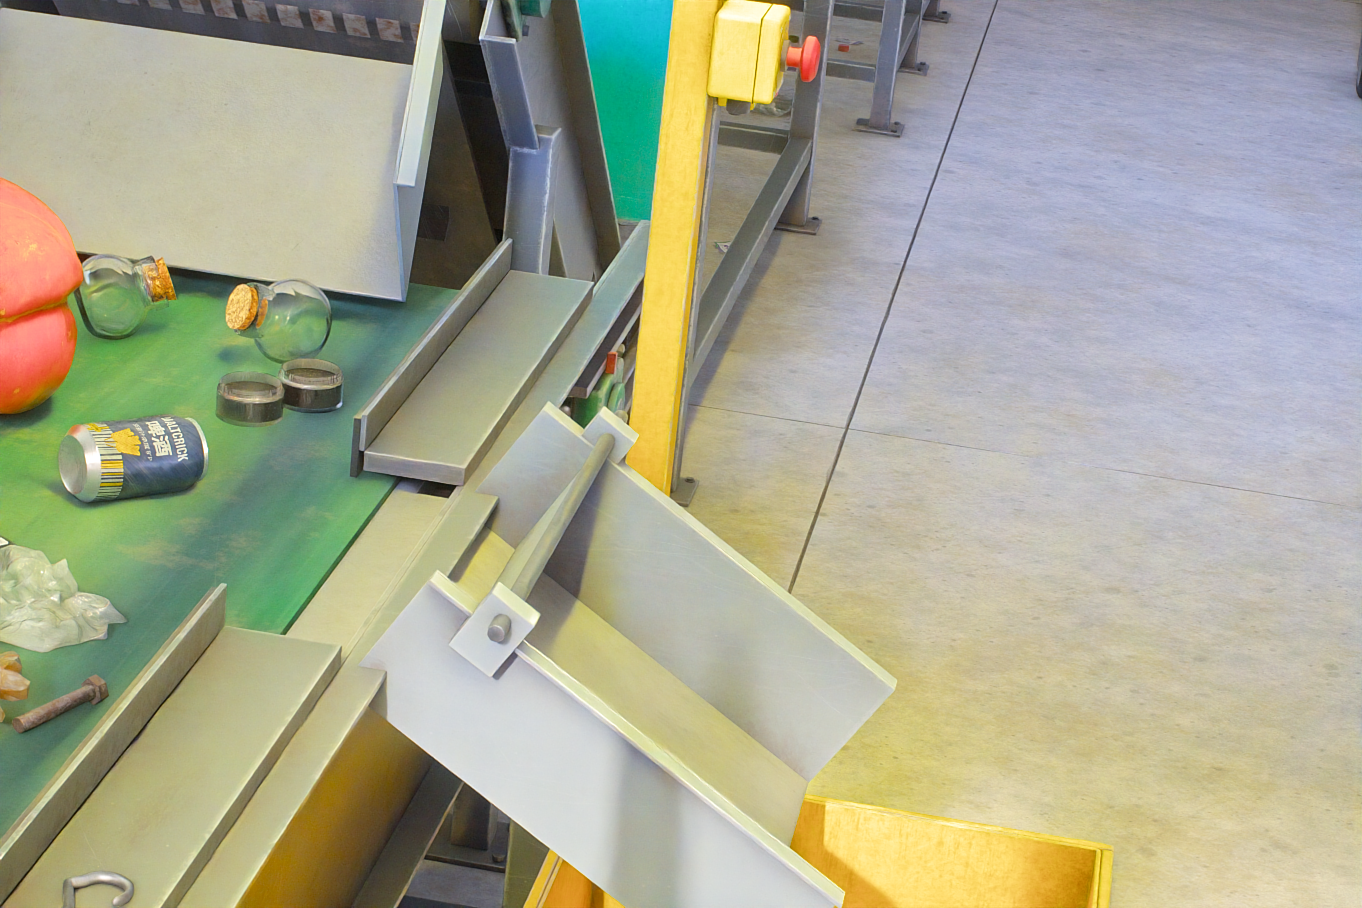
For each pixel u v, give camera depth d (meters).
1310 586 4.975
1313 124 8.208
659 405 2.751
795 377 5.708
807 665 2.616
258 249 3.070
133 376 2.833
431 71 3.017
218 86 3.238
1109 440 5.558
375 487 2.632
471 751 2.264
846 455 5.332
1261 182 7.530
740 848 2.254
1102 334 6.176
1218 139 7.919
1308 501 5.362
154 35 3.292
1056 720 4.371
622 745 2.242
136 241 3.075
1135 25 9.228
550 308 3.066
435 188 3.710
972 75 8.324
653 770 2.244
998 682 4.476
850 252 6.545
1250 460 5.537
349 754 2.329
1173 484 5.371
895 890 2.835
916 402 5.645
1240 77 8.679
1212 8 9.622
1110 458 5.466
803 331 5.981
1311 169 7.717
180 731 2.082
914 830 2.811
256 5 3.342
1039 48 8.757
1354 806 4.204
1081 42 8.901
